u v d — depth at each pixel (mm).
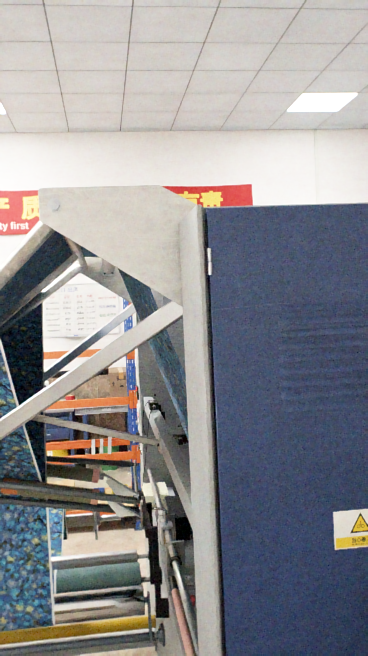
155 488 3195
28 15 4406
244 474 1203
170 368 2317
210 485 1187
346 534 1234
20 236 7368
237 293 1188
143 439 2502
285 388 1207
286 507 1216
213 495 1189
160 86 5975
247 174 7688
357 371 1224
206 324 1175
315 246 1204
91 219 1408
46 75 5558
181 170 7582
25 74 5511
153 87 5994
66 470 2600
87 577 2654
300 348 1201
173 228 1433
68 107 6484
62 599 2527
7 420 1736
